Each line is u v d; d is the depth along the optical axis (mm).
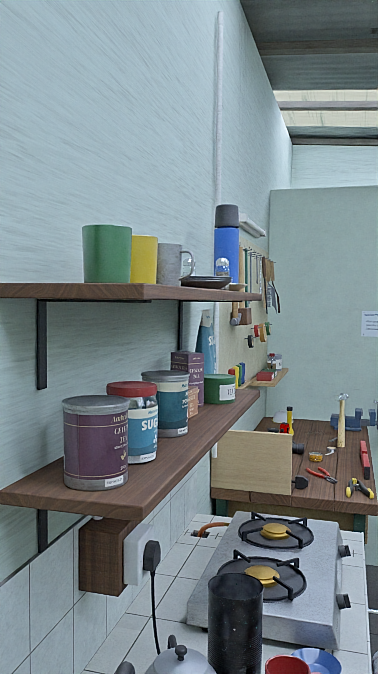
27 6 876
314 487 2158
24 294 803
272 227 3487
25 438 905
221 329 2184
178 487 1714
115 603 1261
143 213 1388
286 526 1644
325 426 3211
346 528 2085
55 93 965
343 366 3419
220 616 1007
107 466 833
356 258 3363
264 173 3257
